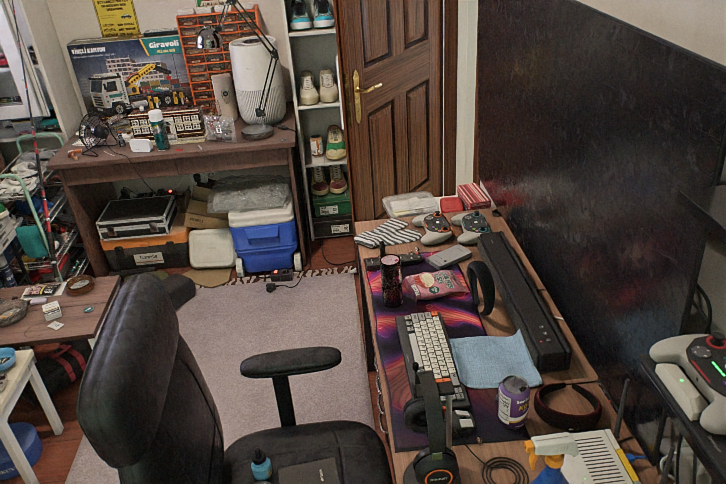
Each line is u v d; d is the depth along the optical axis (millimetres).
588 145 1294
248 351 2735
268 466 1574
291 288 3133
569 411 1407
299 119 3204
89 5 3113
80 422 1070
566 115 1393
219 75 3136
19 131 3156
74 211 3031
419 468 1122
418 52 3083
